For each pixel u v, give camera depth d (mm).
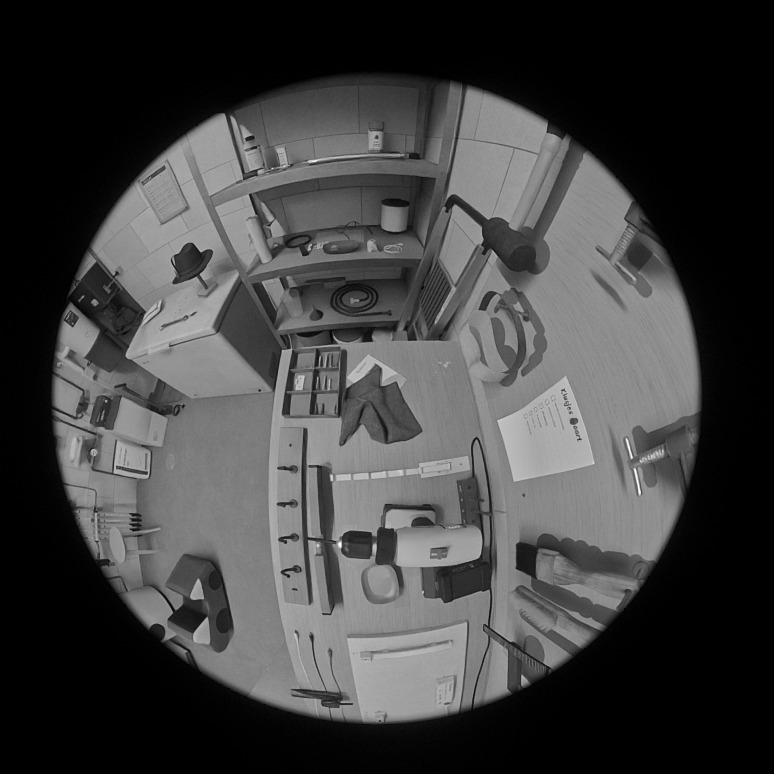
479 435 550
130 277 712
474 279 476
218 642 526
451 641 293
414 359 643
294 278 1256
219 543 1068
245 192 406
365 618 348
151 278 828
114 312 798
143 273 755
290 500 456
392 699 188
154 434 1231
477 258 412
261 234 654
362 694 200
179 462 1289
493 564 402
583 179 80
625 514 101
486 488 490
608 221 83
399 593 381
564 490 212
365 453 530
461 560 216
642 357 97
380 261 795
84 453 579
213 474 1283
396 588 380
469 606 352
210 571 854
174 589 573
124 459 922
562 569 138
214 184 503
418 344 666
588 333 169
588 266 140
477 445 538
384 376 612
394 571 391
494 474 482
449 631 309
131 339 1171
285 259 795
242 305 1044
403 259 789
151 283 864
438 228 585
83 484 498
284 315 1192
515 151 168
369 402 546
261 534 1141
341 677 242
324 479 500
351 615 351
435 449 535
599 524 135
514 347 338
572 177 92
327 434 547
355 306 1215
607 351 144
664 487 61
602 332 147
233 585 937
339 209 843
